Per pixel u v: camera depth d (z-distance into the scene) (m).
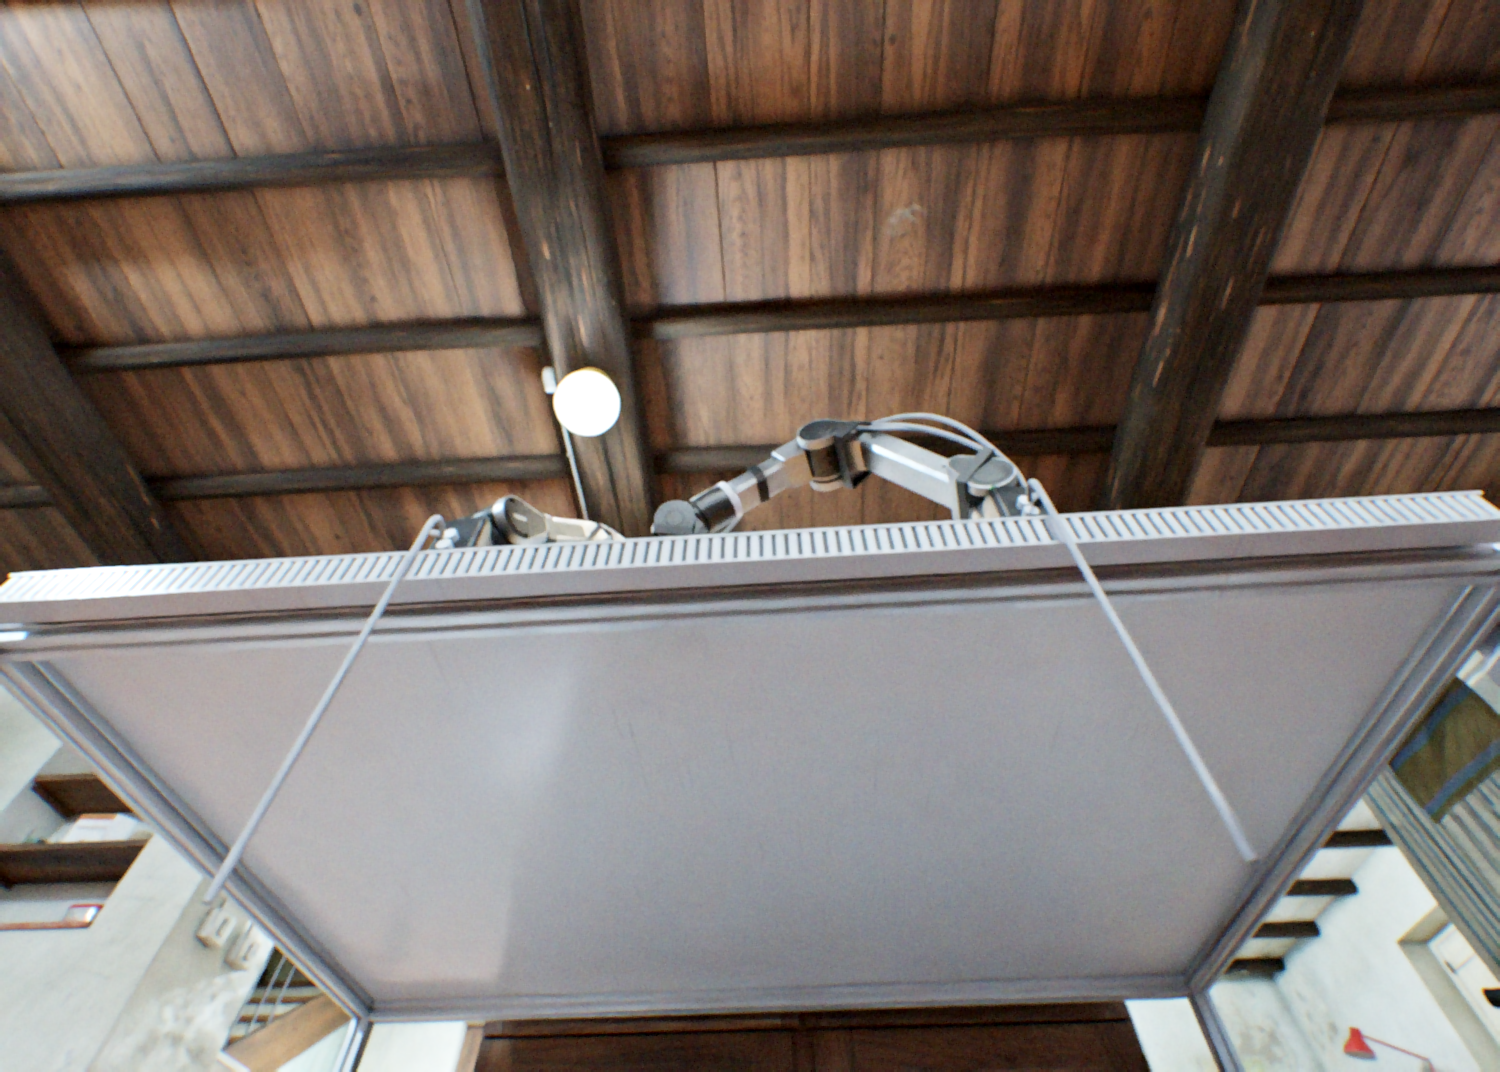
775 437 2.589
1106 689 0.826
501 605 0.726
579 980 1.303
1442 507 0.677
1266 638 0.776
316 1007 4.558
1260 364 2.430
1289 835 0.998
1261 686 0.824
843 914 1.154
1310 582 0.693
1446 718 0.796
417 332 2.288
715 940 1.208
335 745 0.882
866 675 0.809
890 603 0.710
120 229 2.148
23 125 1.982
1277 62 1.712
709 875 1.077
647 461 2.430
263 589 0.702
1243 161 1.843
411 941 1.206
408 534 2.850
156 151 2.023
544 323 2.114
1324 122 1.937
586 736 0.874
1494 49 1.893
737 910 1.145
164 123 1.982
